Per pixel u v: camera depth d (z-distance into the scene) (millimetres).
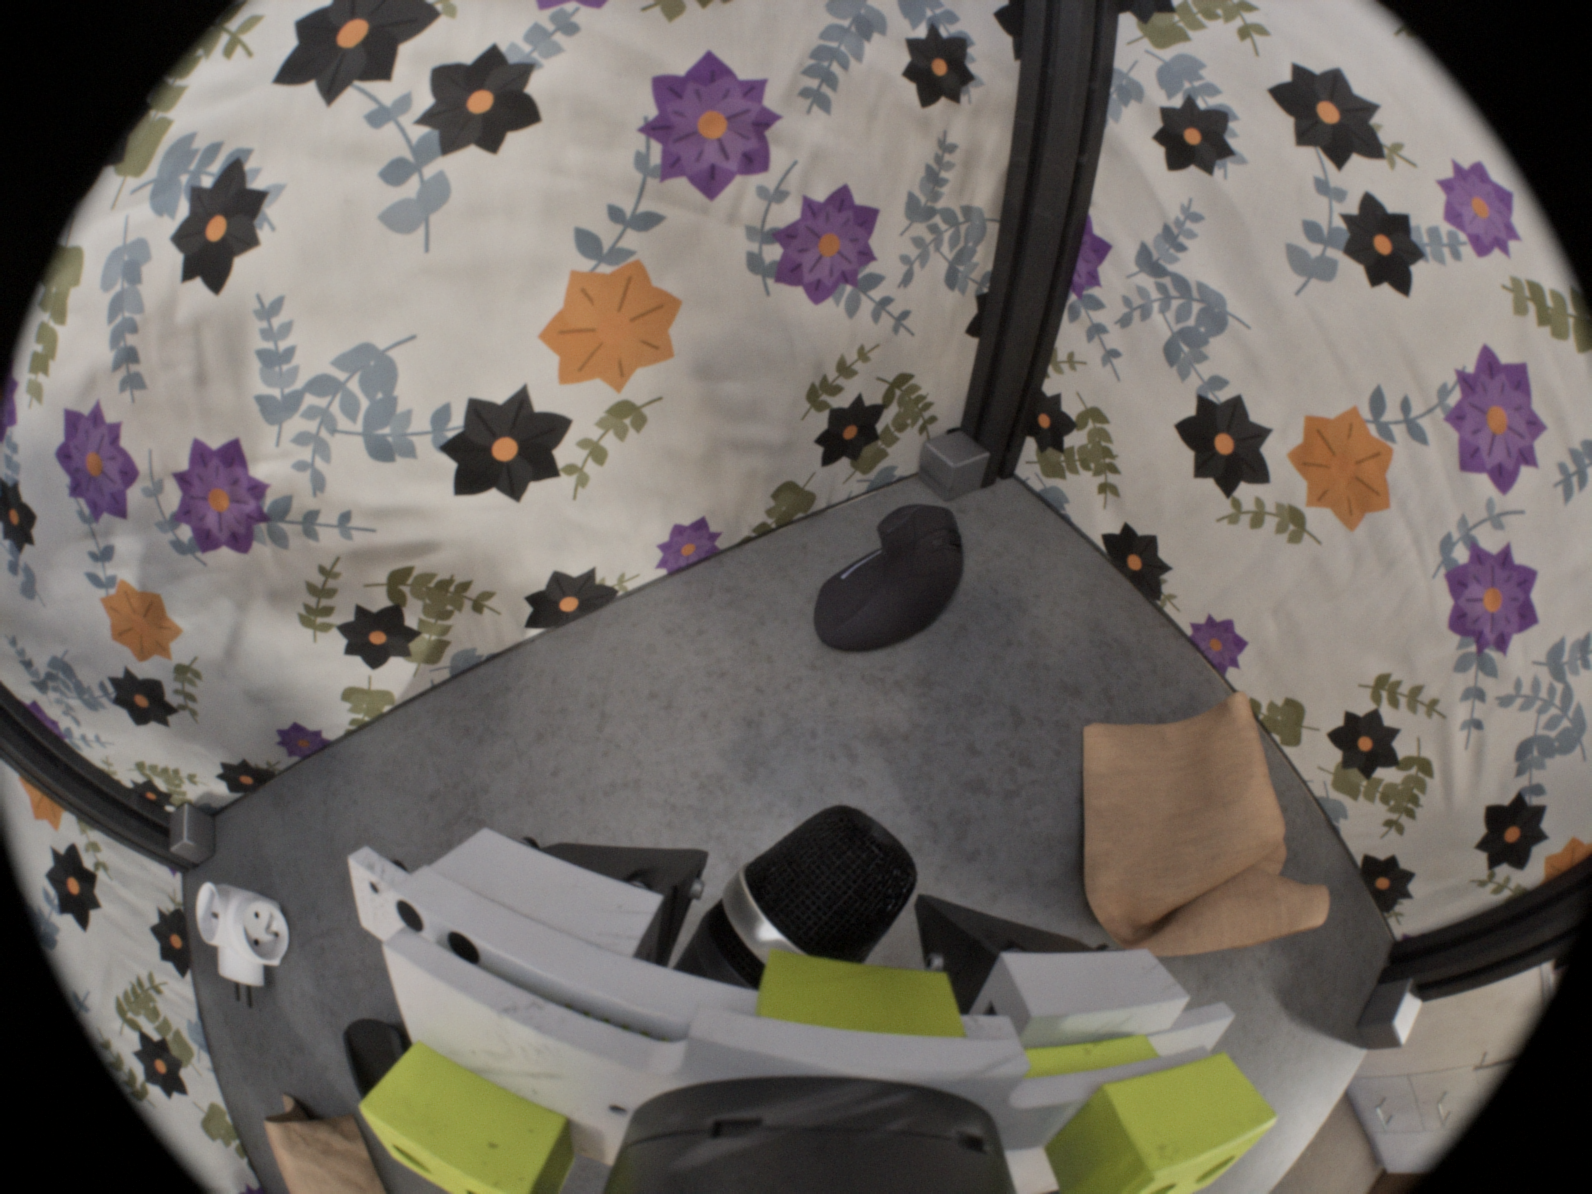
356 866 64
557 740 254
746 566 329
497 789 234
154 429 66
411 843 209
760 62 118
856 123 157
